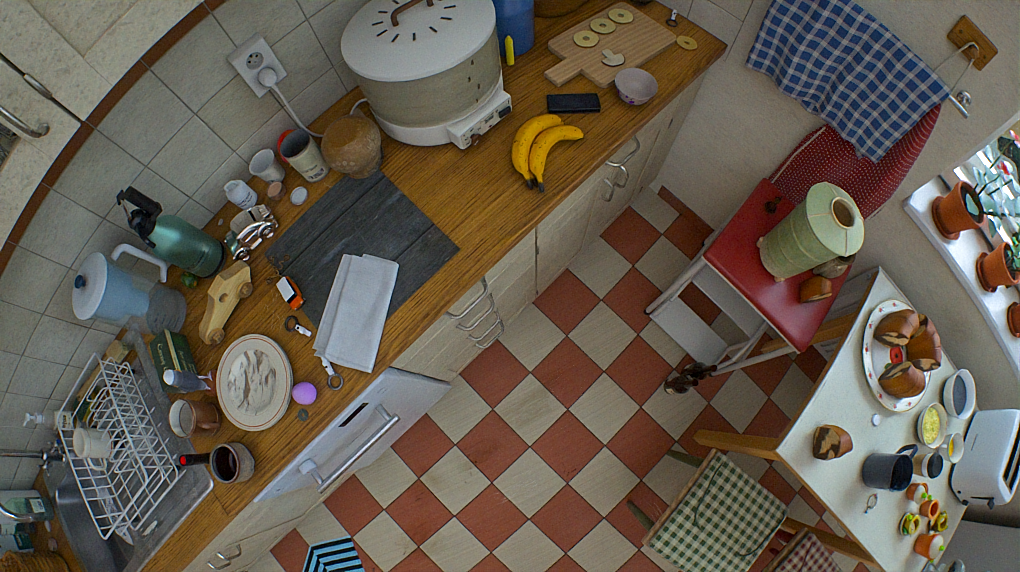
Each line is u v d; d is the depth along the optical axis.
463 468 1.487
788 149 1.011
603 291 1.644
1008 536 0.627
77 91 0.256
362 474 1.499
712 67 1.022
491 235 0.791
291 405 0.723
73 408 0.747
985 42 0.328
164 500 0.676
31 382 0.589
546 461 1.475
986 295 0.636
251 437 0.708
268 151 0.822
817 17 0.586
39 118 0.231
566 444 1.487
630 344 1.576
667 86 0.872
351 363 0.729
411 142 0.846
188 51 0.547
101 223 0.606
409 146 0.865
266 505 0.884
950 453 0.643
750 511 0.931
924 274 0.818
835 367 0.783
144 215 0.594
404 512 1.448
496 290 1.053
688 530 0.931
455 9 0.666
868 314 0.808
